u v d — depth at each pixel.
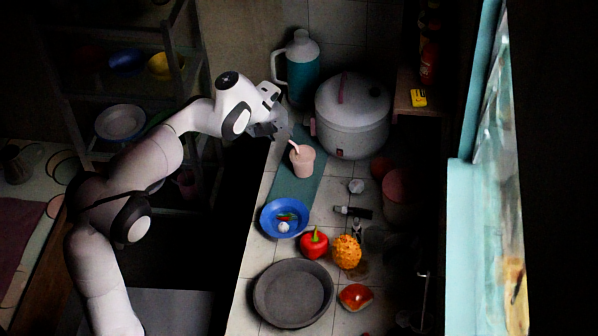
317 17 2.422
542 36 0.758
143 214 1.552
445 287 1.557
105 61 2.311
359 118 2.252
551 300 0.611
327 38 2.488
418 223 2.246
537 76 0.768
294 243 2.125
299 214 2.183
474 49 1.599
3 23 2.387
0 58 2.498
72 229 1.540
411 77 1.962
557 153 0.638
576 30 0.604
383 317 1.993
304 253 2.072
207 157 2.912
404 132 2.518
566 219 0.583
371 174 2.361
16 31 2.415
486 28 1.541
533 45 0.808
